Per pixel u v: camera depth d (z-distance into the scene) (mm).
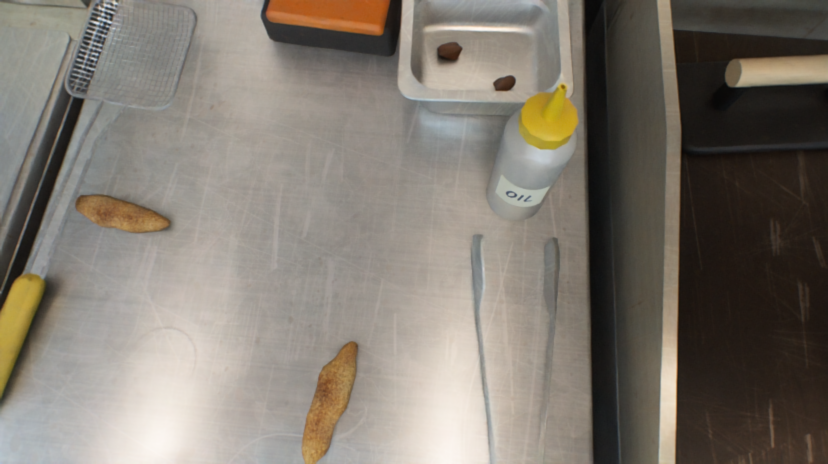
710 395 453
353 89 578
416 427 460
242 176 543
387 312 495
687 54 572
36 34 585
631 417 444
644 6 496
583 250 514
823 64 474
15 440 459
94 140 559
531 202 472
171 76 569
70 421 464
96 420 464
